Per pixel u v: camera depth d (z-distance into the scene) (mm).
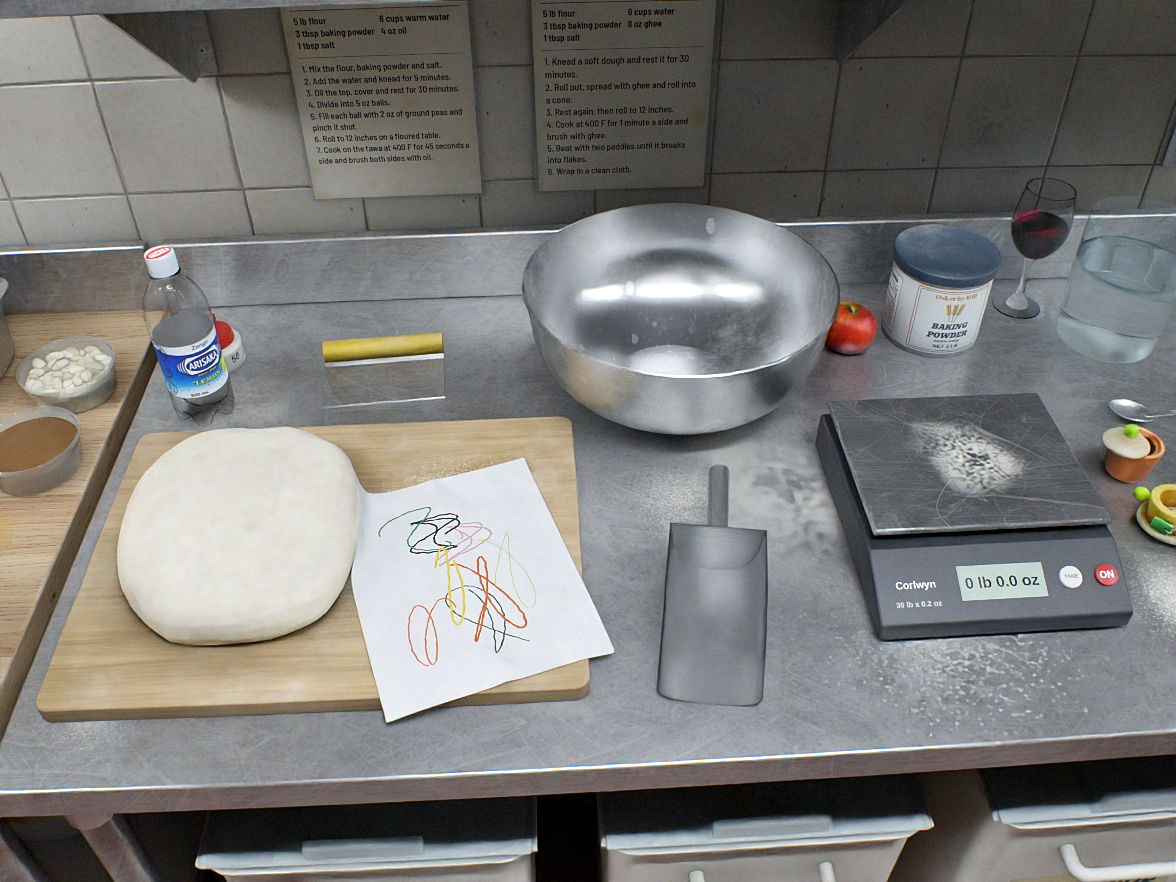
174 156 1306
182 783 882
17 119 1260
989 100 1319
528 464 1155
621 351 1337
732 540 1031
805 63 1275
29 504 1138
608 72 1262
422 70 1247
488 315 1410
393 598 1009
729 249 1349
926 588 990
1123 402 1250
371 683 936
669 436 1221
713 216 1335
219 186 1337
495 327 1388
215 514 985
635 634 1002
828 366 1321
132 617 993
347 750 907
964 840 1178
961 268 1269
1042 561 1004
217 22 1201
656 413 1113
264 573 943
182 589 937
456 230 1384
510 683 936
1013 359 1332
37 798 878
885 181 1388
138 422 1244
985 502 1028
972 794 1148
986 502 1028
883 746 907
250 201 1353
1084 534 1018
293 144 1306
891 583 992
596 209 1391
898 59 1278
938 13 1242
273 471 1038
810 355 1129
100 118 1267
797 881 1136
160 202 1346
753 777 917
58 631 1005
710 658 978
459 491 1121
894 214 1422
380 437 1191
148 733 919
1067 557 1006
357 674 944
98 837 983
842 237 1413
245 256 1379
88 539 1098
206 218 1365
